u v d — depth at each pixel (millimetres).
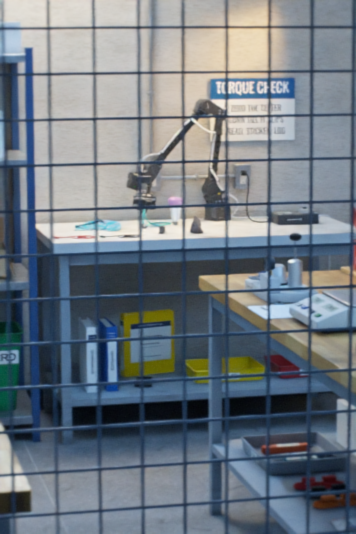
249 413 7144
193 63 7150
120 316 7013
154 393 6704
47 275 7069
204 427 6894
